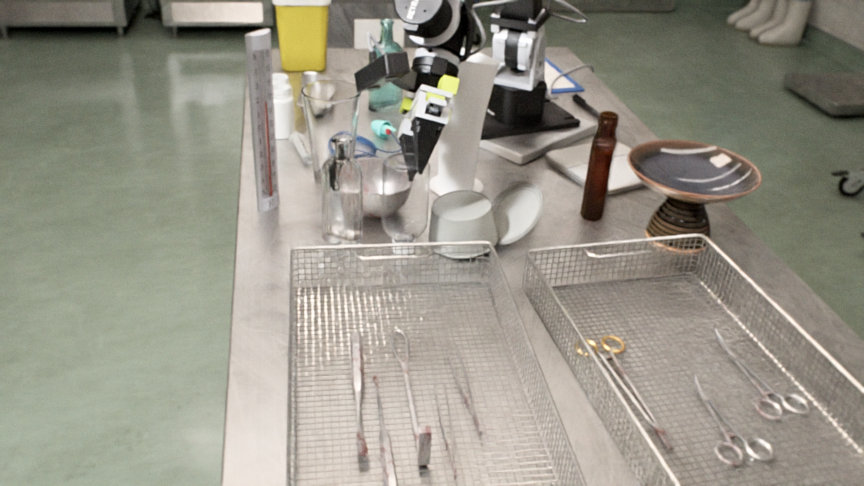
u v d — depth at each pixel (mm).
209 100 3779
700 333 966
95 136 3374
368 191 1223
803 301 1040
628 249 1041
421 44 1014
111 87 3859
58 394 2040
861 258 2824
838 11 4792
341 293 998
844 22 4746
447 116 978
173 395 2058
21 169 3085
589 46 4810
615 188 1269
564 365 905
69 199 2903
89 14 4365
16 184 2980
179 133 3442
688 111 3967
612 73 4405
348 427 801
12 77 3906
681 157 1178
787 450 808
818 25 4976
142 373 2123
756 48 4947
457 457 778
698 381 890
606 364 900
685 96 4149
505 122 1423
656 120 3844
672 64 4593
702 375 897
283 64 1675
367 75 1032
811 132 3811
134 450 1891
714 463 785
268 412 818
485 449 789
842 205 3170
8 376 2088
